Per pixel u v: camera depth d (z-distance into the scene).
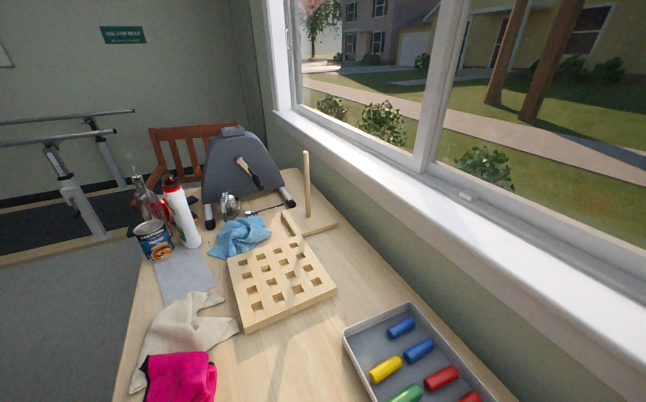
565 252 0.497
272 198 1.179
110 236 2.064
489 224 0.595
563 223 0.516
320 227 0.945
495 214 0.613
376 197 0.856
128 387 0.526
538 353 0.492
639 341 0.357
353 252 0.856
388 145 0.933
